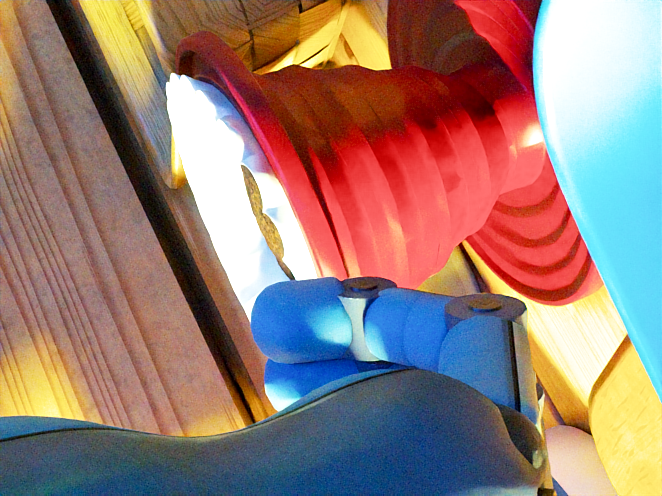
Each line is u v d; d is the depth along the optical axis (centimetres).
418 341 17.5
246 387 51.4
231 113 28.6
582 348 35.1
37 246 53.4
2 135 55.4
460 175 29.6
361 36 42.7
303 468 12.1
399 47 37.3
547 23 9.3
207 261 52.7
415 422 12.6
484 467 12.7
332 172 27.7
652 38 9.7
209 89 29.9
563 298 32.8
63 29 58.2
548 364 38.3
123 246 53.2
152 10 37.6
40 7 57.8
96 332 51.8
